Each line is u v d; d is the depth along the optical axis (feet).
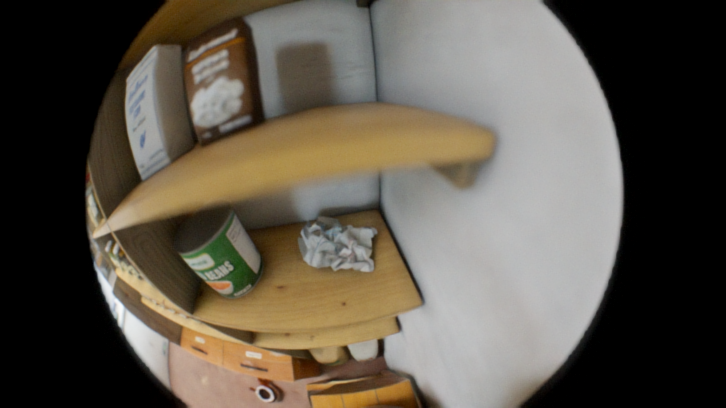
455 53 0.310
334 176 0.254
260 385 1.740
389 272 0.980
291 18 0.606
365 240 1.158
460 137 0.256
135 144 0.253
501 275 0.306
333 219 1.395
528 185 0.226
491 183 0.344
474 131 0.254
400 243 1.155
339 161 0.242
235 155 0.206
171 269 0.576
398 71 0.672
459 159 0.282
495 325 0.278
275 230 1.378
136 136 0.241
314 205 1.409
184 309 0.535
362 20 0.699
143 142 0.282
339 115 0.408
